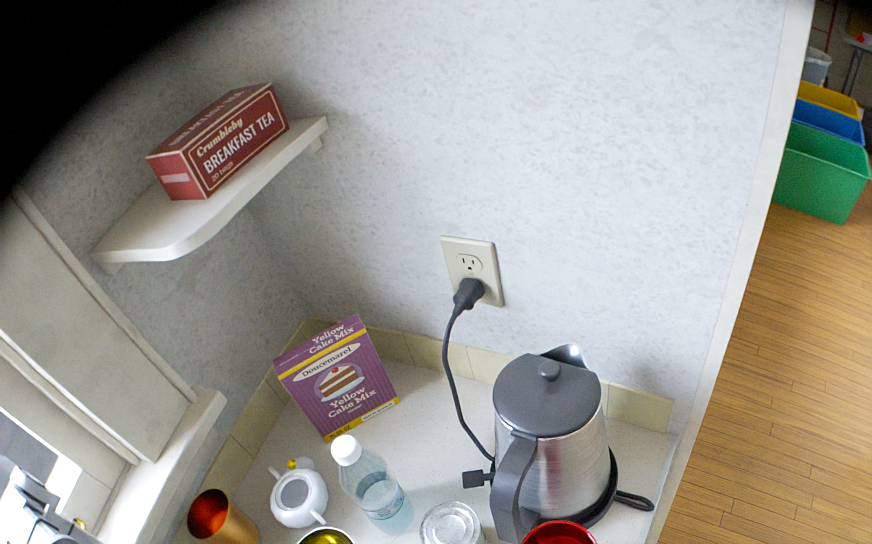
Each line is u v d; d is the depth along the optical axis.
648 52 0.297
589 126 0.389
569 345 0.621
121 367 0.514
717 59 0.281
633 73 0.322
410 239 0.610
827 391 1.870
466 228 0.566
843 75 2.673
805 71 2.227
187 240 0.380
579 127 0.394
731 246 0.462
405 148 0.468
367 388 0.797
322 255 0.684
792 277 2.081
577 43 0.307
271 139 0.420
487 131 0.425
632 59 0.308
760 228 0.427
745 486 1.762
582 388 0.585
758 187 0.385
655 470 0.797
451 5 0.289
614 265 0.549
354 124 0.445
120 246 0.395
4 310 0.321
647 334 0.636
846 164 2.094
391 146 0.469
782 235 2.184
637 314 0.610
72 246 0.381
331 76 0.382
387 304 0.758
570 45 0.311
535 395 0.584
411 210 0.560
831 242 2.166
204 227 0.382
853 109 2.192
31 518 0.377
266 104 0.383
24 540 0.369
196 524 0.720
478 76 0.363
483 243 0.577
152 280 0.520
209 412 0.653
